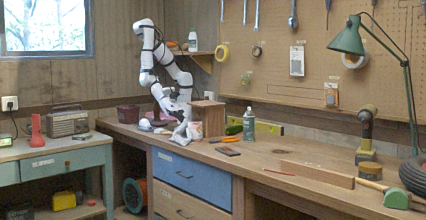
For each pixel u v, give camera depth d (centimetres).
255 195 172.3
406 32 157.0
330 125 191.1
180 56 282.1
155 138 203.8
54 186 247.2
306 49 194.4
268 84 215.3
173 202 197.6
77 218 221.3
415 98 156.3
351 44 143.1
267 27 212.7
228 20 235.8
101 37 260.8
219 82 246.0
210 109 203.4
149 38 217.5
